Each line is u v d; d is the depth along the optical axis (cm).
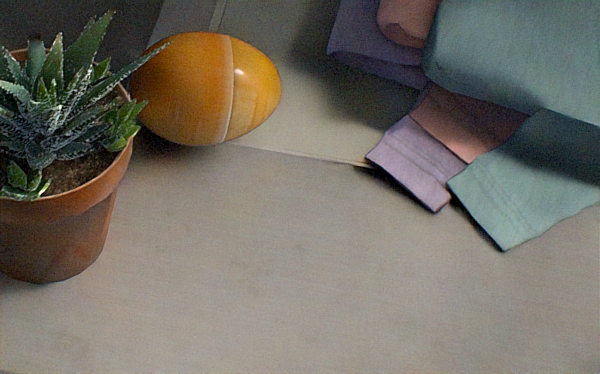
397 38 90.1
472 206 84.6
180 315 81.3
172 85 83.6
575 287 81.7
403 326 80.5
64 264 81.4
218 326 80.9
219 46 84.5
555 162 85.9
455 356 79.4
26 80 76.3
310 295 81.9
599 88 85.3
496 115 87.5
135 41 88.8
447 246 83.5
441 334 80.2
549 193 84.7
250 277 82.6
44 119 74.1
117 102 77.6
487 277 82.2
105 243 84.2
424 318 80.8
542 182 85.2
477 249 83.3
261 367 79.3
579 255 82.9
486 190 85.0
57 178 77.0
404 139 87.2
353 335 80.3
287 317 81.1
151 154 87.8
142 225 84.9
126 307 81.7
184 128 84.3
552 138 86.3
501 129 87.2
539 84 85.5
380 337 80.2
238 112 84.4
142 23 89.6
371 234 84.1
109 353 80.0
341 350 79.8
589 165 85.7
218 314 81.3
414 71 89.9
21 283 82.8
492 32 87.2
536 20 87.6
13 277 82.7
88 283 82.7
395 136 87.4
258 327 80.8
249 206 85.4
